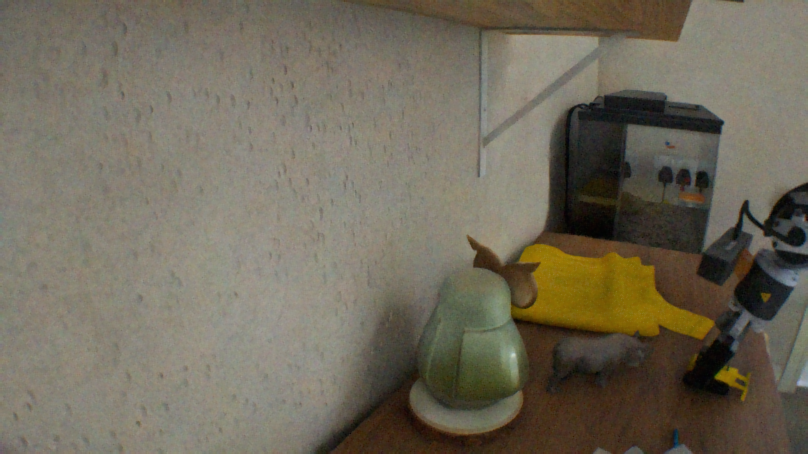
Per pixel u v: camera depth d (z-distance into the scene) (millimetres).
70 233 200
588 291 670
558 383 479
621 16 382
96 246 213
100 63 201
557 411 434
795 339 1317
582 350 451
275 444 352
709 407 401
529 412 437
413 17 452
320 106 355
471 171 627
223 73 272
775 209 378
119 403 228
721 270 374
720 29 1282
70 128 193
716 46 1305
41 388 185
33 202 180
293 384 366
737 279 683
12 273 173
